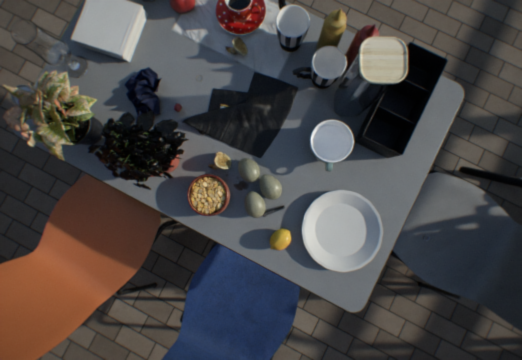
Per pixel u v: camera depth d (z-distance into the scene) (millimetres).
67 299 1058
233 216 865
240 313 1130
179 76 902
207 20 915
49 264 1135
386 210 860
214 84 899
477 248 1140
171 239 1594
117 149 674
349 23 1680
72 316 1008
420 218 1142
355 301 840
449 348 1527
